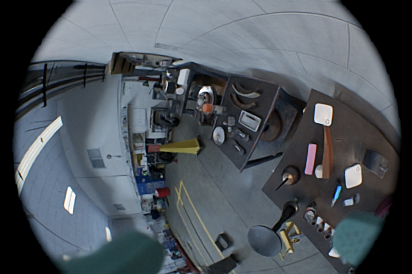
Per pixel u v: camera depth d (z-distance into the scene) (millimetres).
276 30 173
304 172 288
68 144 3140
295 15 74
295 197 307
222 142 903
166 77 2471
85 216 3801
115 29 222
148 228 9032
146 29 307
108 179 5868
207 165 2687
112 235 6380
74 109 2761
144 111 5172
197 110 1156
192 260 4904
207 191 2749
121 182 6602
